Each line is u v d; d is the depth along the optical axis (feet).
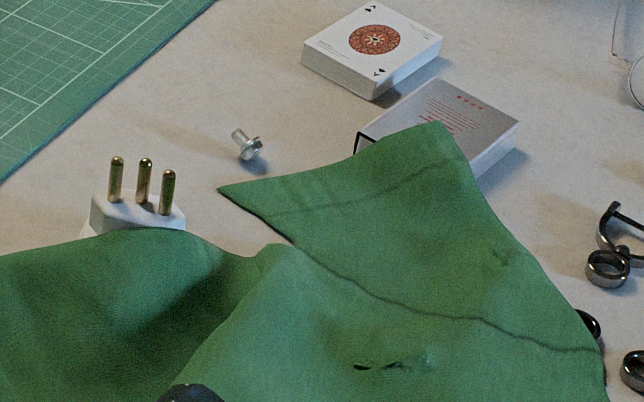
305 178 1.988
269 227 1.909
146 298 1.659
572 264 1.951
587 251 1.978
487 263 1.864
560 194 2.070
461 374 1.700
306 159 2.037
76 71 2.095
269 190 1.956
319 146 2.066
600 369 1.780
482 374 1.711
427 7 2.417
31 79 2.062
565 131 2.197
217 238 1.875
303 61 2.217
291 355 1.678
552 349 1.781
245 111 2.103
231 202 1.936
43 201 1.876
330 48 2.199
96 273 1.659
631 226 2.038
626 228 2.033
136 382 1.633
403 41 2.248
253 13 2.314
